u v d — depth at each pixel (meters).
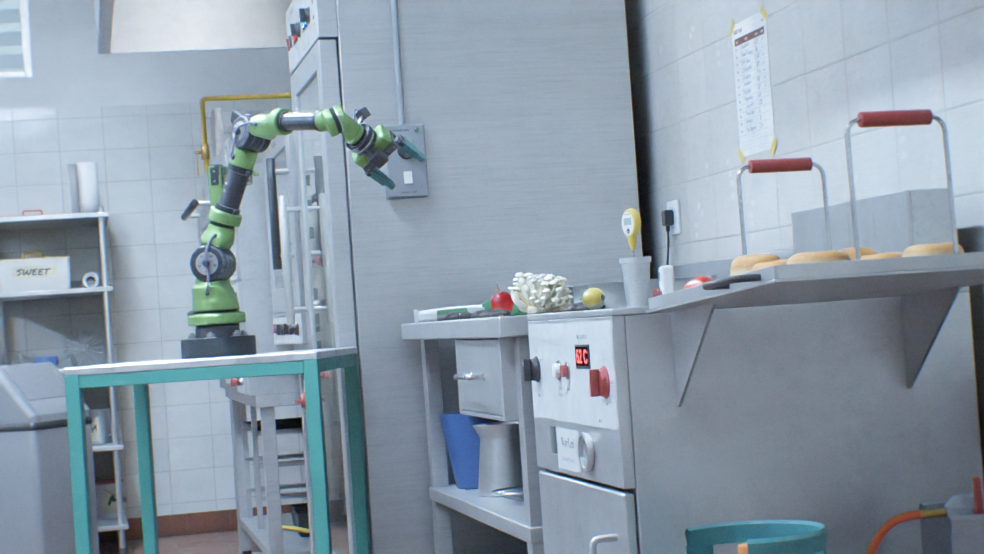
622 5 4.698
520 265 4.615
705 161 4.355
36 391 7.021
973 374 2.962
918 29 3.220
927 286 2.689
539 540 3.459
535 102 4.639
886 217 3.056
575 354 3.050
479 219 4.596
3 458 6.943
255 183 6.015
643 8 4.750
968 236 3.087
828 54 3.609
